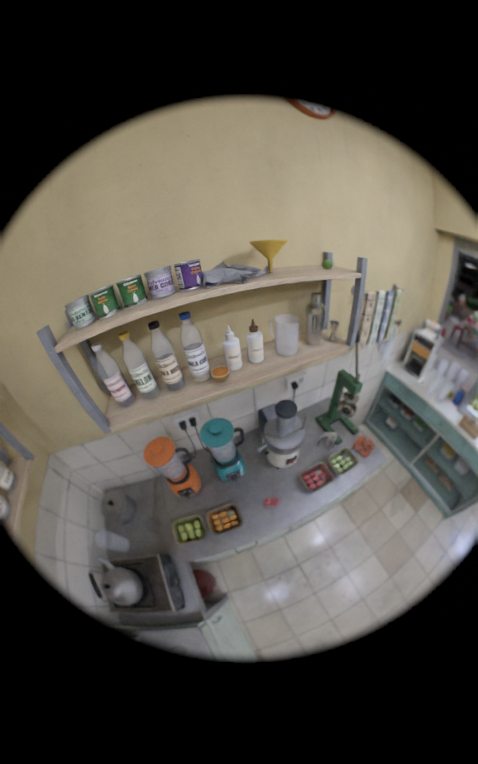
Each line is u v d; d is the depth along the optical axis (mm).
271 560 1126
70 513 650
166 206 422
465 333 3600
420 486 1291
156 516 915
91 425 744
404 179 510
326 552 1102
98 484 990
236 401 1011
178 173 364
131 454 947
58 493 640
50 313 436
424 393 1207
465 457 806
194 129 267
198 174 386
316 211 576
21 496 302
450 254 842
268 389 1051
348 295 885
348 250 728
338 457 947
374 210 623
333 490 832
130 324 599
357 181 510
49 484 605
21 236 236
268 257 532
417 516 1078
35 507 436
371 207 609
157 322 527
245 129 304
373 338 1042
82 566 481
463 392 979
